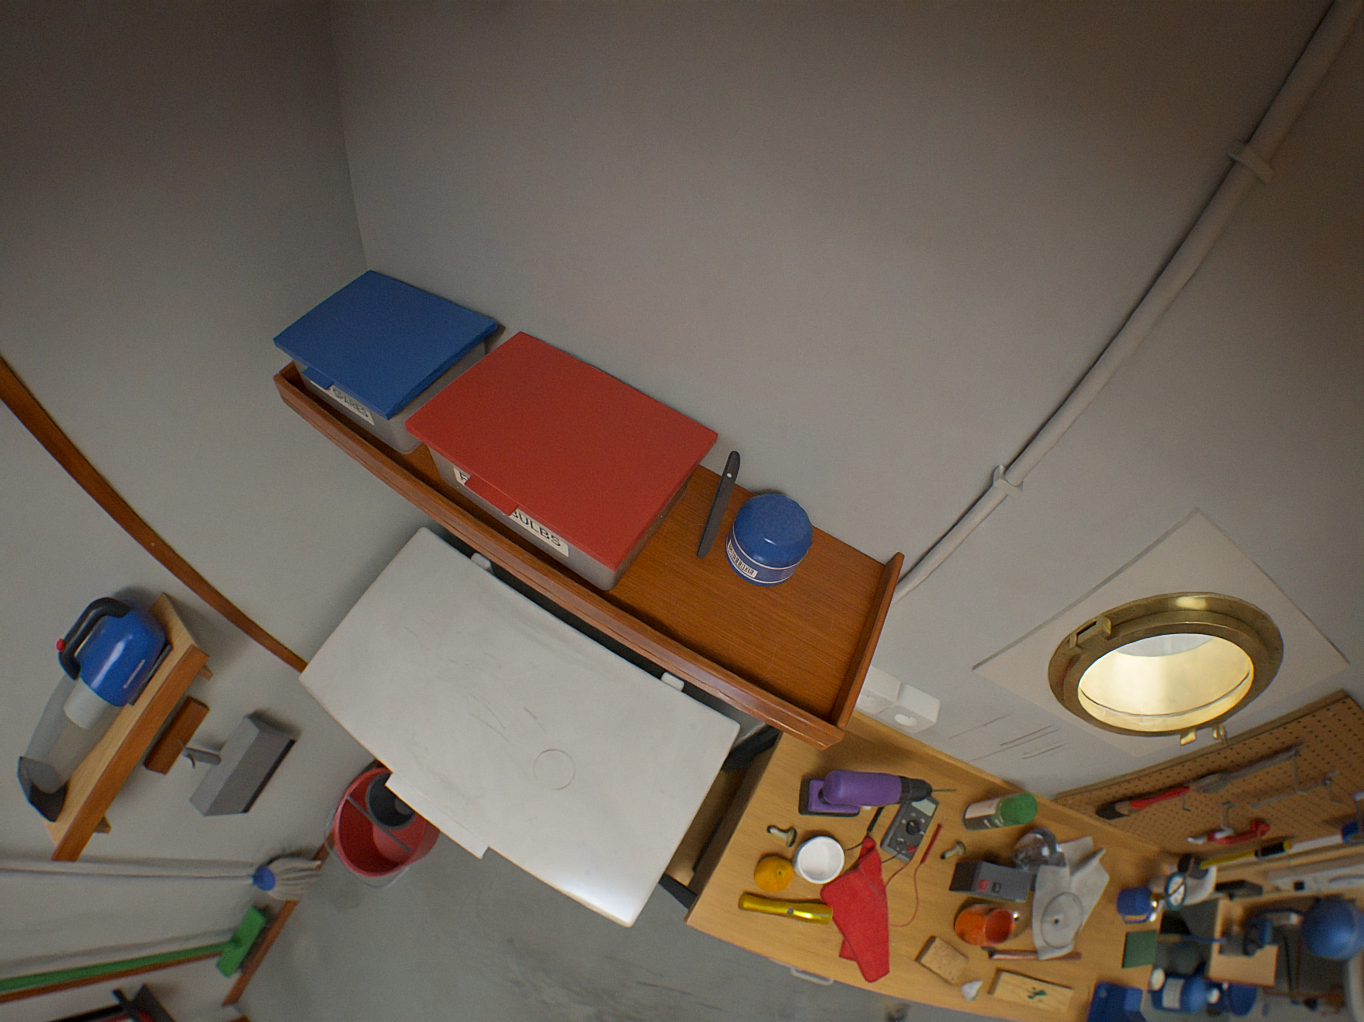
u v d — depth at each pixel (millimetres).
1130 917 764
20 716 261
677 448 520
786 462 579
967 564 550
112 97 179
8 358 195
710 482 633
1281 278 187
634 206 429
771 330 466
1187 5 119
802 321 444
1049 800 868
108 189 230
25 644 271
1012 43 200
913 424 463
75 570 342
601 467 490
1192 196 200
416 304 581
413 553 1081
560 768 904
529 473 471
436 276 617
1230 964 744
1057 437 371
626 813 880
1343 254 144
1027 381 372
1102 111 201
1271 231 174
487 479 459
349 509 909
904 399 449
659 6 274
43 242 188
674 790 922
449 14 317
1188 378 283
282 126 388
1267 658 348
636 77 329
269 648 788
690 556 571
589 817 861
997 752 822
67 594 334
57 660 323
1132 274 264
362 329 541
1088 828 868
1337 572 264
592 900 770
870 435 497
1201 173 185
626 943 1317
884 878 819
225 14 226
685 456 516
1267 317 211
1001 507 474
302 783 1022
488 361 543
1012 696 680
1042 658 580
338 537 907
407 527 1136
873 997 1279
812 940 735
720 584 559
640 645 498
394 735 857
